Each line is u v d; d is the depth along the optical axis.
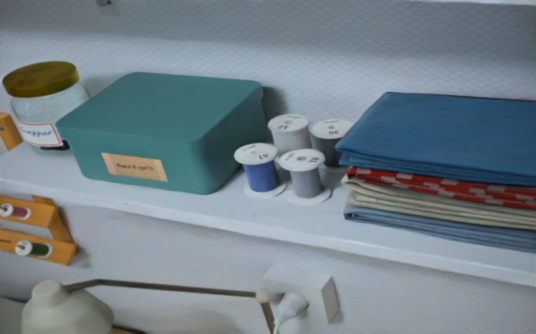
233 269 1.200
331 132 0.820
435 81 0.814
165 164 0.822
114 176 0.870
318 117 0.915
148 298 1.369
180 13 0.893
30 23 1.008
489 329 1.049
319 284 1.094
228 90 0.870
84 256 1.360
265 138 0.914
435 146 0.709
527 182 0.654
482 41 0.760
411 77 0.823
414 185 0.702
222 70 0.927
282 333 1.268
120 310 1.441
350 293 1.121
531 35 0.734
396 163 0.696
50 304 0.927
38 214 1.264
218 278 1.235
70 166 0.928
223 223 0.801
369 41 0.813
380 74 0.836
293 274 1.120
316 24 0.826
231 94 0.860
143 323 1.439
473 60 0.778
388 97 0.795
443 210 0.706
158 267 1.285
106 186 0.878
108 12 0.933
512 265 0.682
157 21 0.916
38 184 0.900
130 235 1.254
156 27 0.923
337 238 0.745
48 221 1.252
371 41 0.812
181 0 0.879
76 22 0.972
